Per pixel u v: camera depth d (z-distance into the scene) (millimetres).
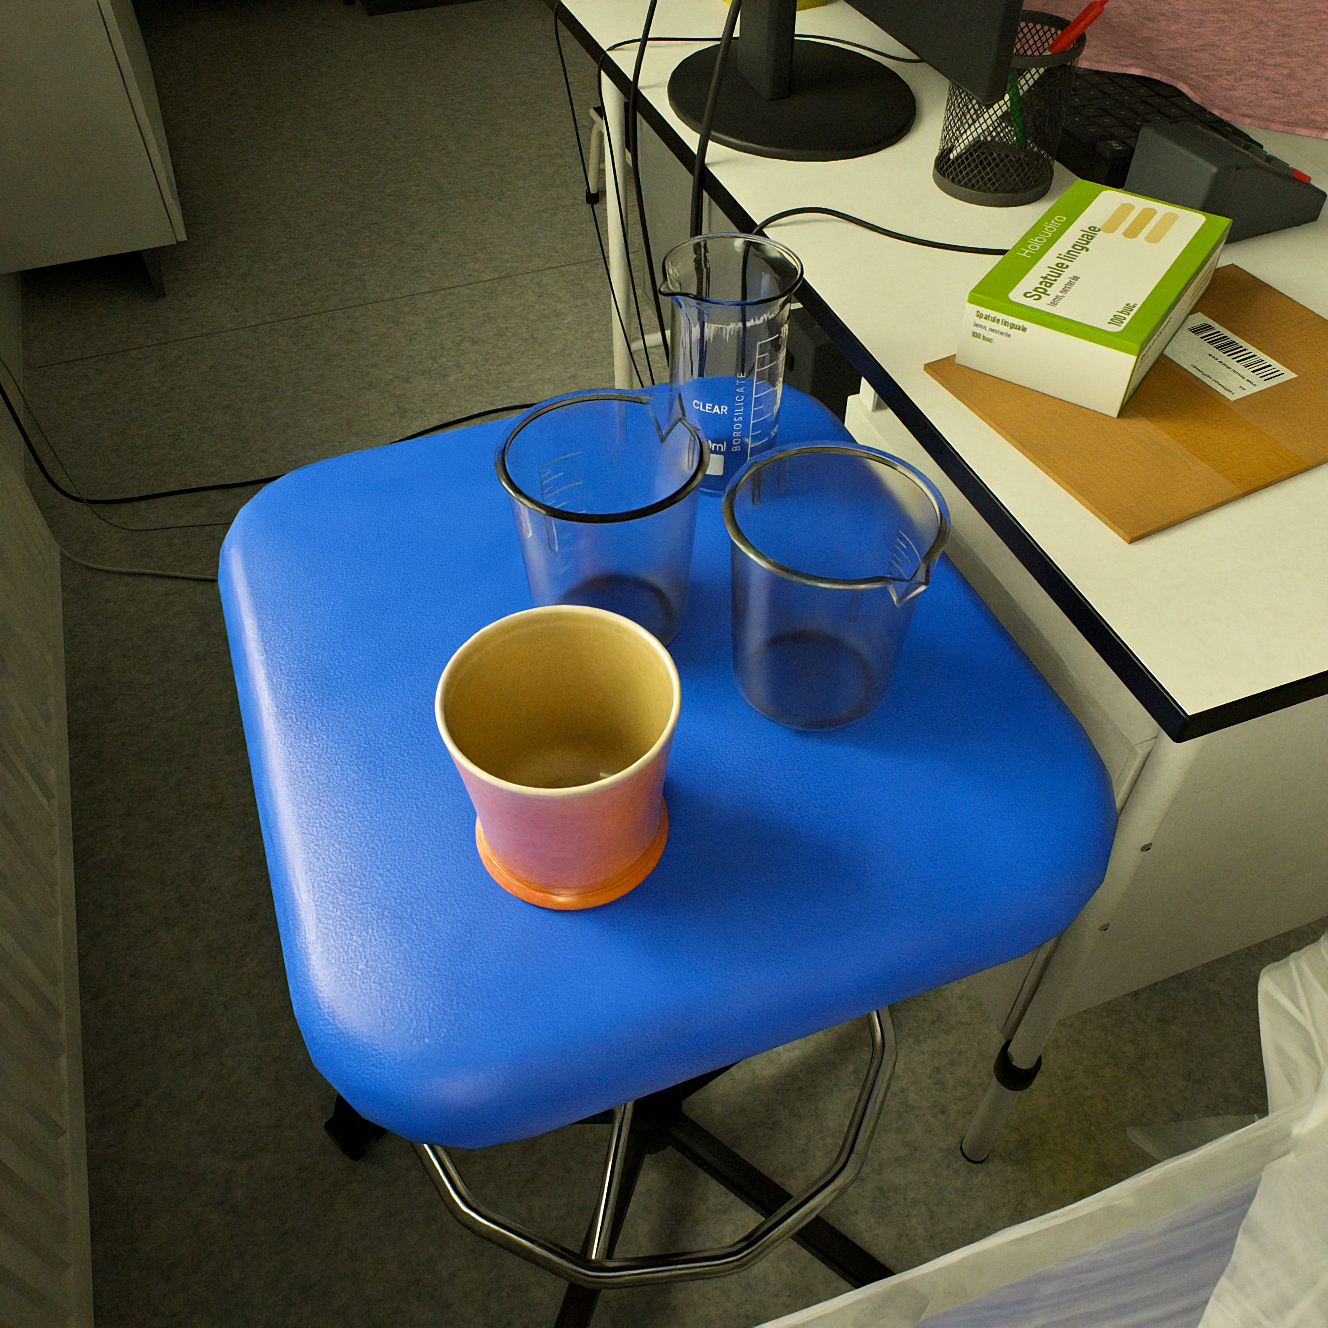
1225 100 909
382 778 565
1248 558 568
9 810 969
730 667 610
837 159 853
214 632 1671
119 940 1345
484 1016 485
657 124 915
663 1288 1099
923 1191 1156
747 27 883
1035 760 572
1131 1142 1186
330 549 674
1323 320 701
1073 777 567
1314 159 850
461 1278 1105
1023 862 535
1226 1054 1248
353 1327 1078
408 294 2278
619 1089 497
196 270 2342
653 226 2102
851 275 746
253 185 2585
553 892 509
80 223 2129
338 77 2976
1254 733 762
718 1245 1123
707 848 537
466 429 758
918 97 926
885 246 770
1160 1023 1271
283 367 2114
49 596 1289
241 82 2958
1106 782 574
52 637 1251
